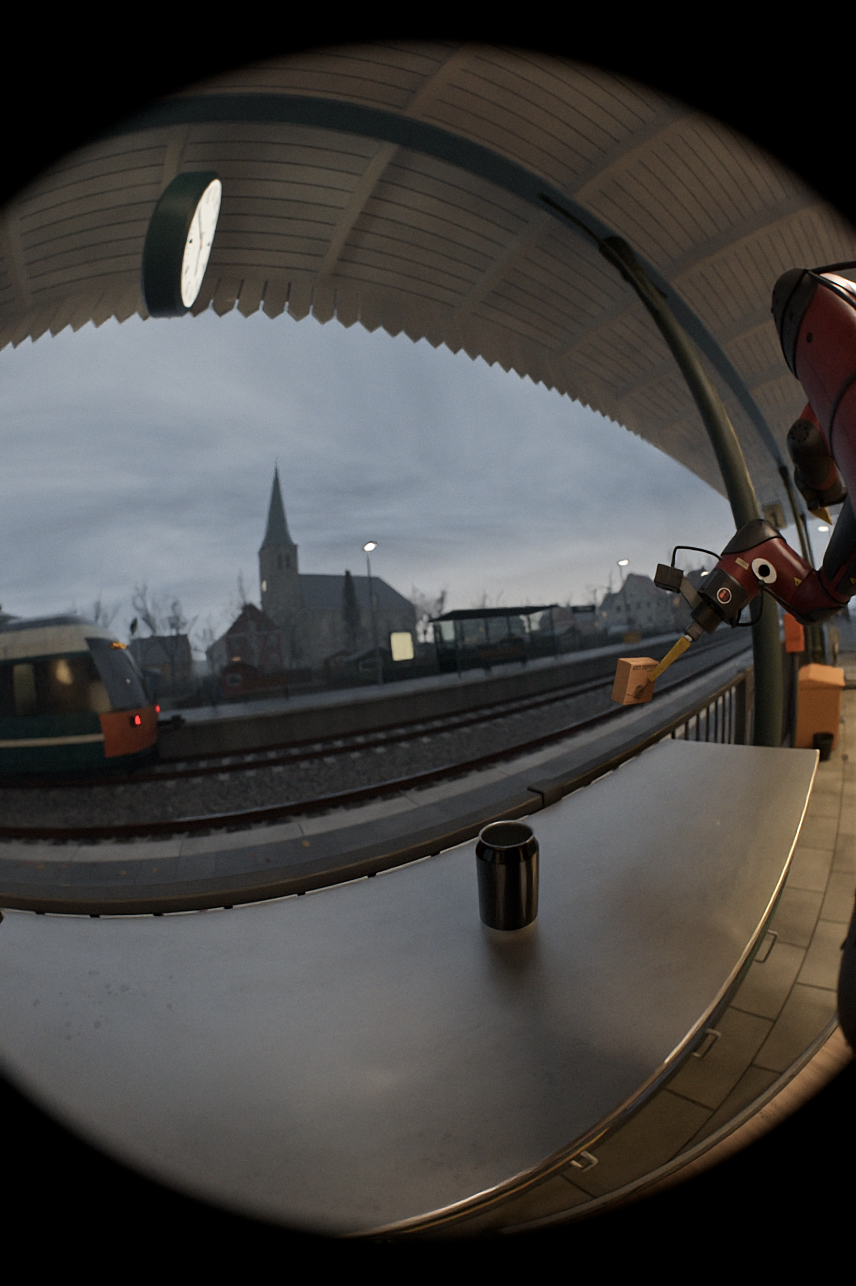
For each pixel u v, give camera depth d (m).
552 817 0.563
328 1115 0.096
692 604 0.488
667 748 0.749
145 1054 0.104
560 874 0.397
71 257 0.528
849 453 0.080
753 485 4.547
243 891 0.386
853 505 0.091
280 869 0.441
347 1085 0.128
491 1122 0.088
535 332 2.058
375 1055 0.161
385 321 1.684
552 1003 0.197
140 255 0.805
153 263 0.498
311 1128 0.081
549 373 2.326
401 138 0.454
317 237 1.128
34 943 0.164
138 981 0.191
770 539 0.371
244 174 0.576
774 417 2.410
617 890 0.332
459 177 0.796
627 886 0.333
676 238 0.900
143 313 1.038
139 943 0.250
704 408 0.951
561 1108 0.087
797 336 0.092
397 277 1.527
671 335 0.945
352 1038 0.179
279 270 1.304
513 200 0.930
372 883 0.436
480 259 1.400
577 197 0.779
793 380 1.781
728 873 0.278
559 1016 0.180
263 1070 0.130
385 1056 0.160
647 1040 0.123
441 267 1.466
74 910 0.261
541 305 1.775
